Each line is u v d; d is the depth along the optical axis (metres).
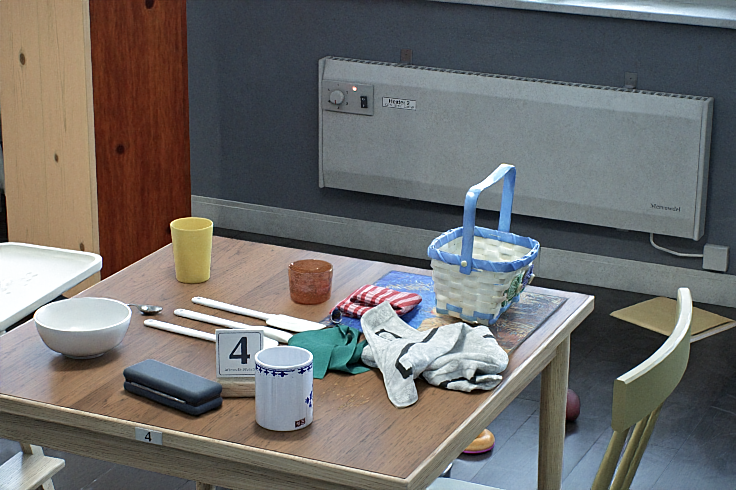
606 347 4.793
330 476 2.385
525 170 5.154
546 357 2.954
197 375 2.577
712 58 4.923
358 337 2.810
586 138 5.046
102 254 4.605
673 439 4.231
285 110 5.550
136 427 2.501
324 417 2.526
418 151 5.284
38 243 4.791
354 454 2.410
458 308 2.863
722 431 4.277
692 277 5.121
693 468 4.080
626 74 5.038
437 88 5.201
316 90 5.483
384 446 2.435
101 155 4.527
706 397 4.474
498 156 5.178
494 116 5.148
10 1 4.637
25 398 2.583
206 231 3.034
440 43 5.259
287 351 2.523
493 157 5.186
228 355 2.584
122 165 4.579
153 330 2.846
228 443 2.444
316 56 5.448
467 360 2.630
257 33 5.513
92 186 4.532
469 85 5.162
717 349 4.786
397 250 5.510
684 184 4.960
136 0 4.482
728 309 5.081
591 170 5.067
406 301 2.891
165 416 2.525
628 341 4.836
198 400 2.514
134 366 2.605
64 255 3.215
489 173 5.206
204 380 2.557
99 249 4.595
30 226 4.804
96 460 4.094
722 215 5.042
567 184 5.110
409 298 2.911
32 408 2.574
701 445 4.200
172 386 2.539
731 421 4.334
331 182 5.451
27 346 2.776
